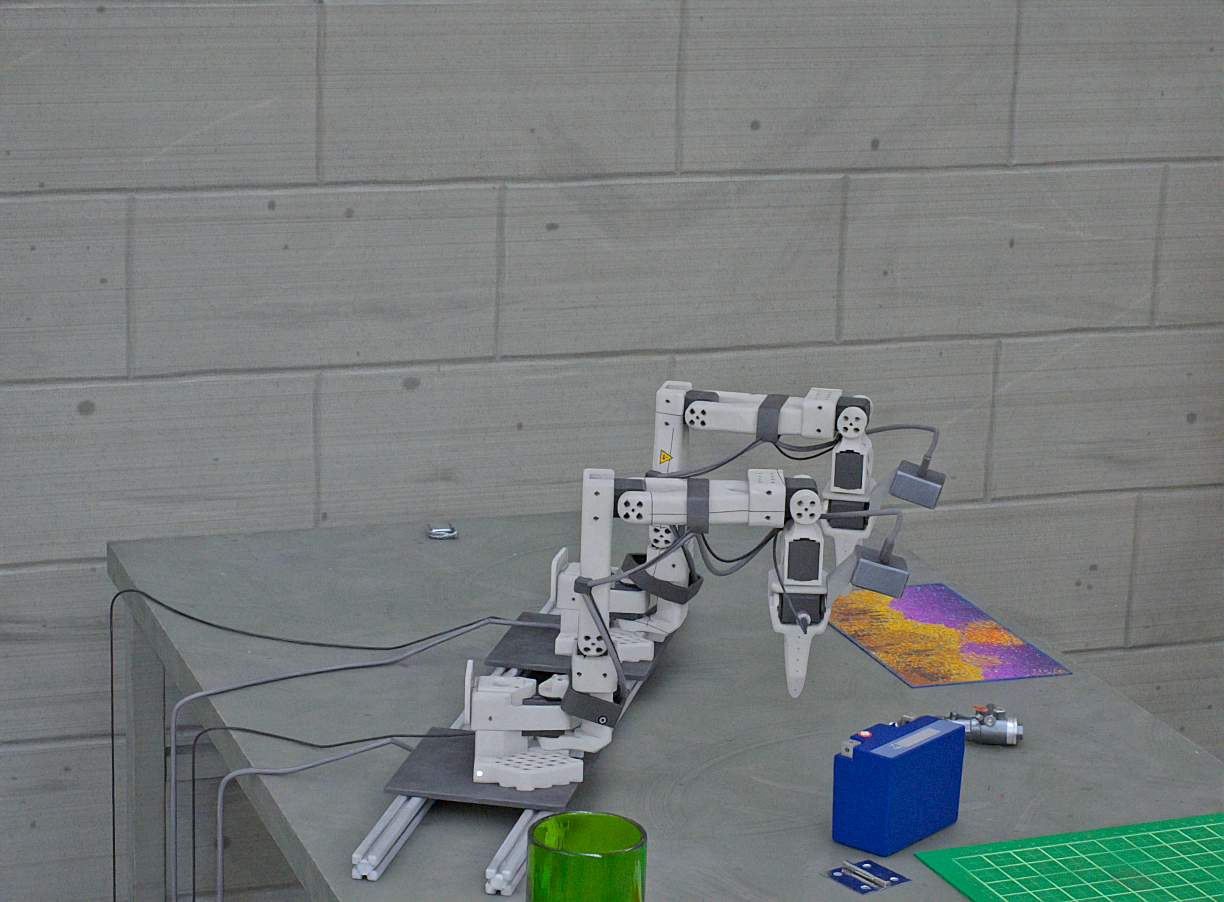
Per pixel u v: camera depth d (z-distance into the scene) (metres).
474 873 2.379
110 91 3.172
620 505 2.439
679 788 2.567
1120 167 3.578
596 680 2.486
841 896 2.359
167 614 2.967
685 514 2.439
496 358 3.387
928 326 3.551
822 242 3.479
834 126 3.447
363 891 2.339
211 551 3.169
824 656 2.908
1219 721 3.826
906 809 2.441
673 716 2.735
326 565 3.135
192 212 3.233
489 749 2.506
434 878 2.368
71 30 3.143
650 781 2.580
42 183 3.174
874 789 2.425
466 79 3.293
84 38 3.149
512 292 3.373
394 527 3.273
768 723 2.725
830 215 3.474
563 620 2.818
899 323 3.537
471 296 3.359
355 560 3.155
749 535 3.286
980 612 3.048
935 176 3.503
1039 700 2.807
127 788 3.249
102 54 3.159
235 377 3.296
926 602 3.074
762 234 3.452
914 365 3.558
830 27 3.414
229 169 3.234
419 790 2.472
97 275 3.218
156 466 3.293
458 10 3.270
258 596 3.030
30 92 3.146
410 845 2.430
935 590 3.113
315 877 2.390
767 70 3.403
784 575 2.452
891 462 3.581
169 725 3.375
